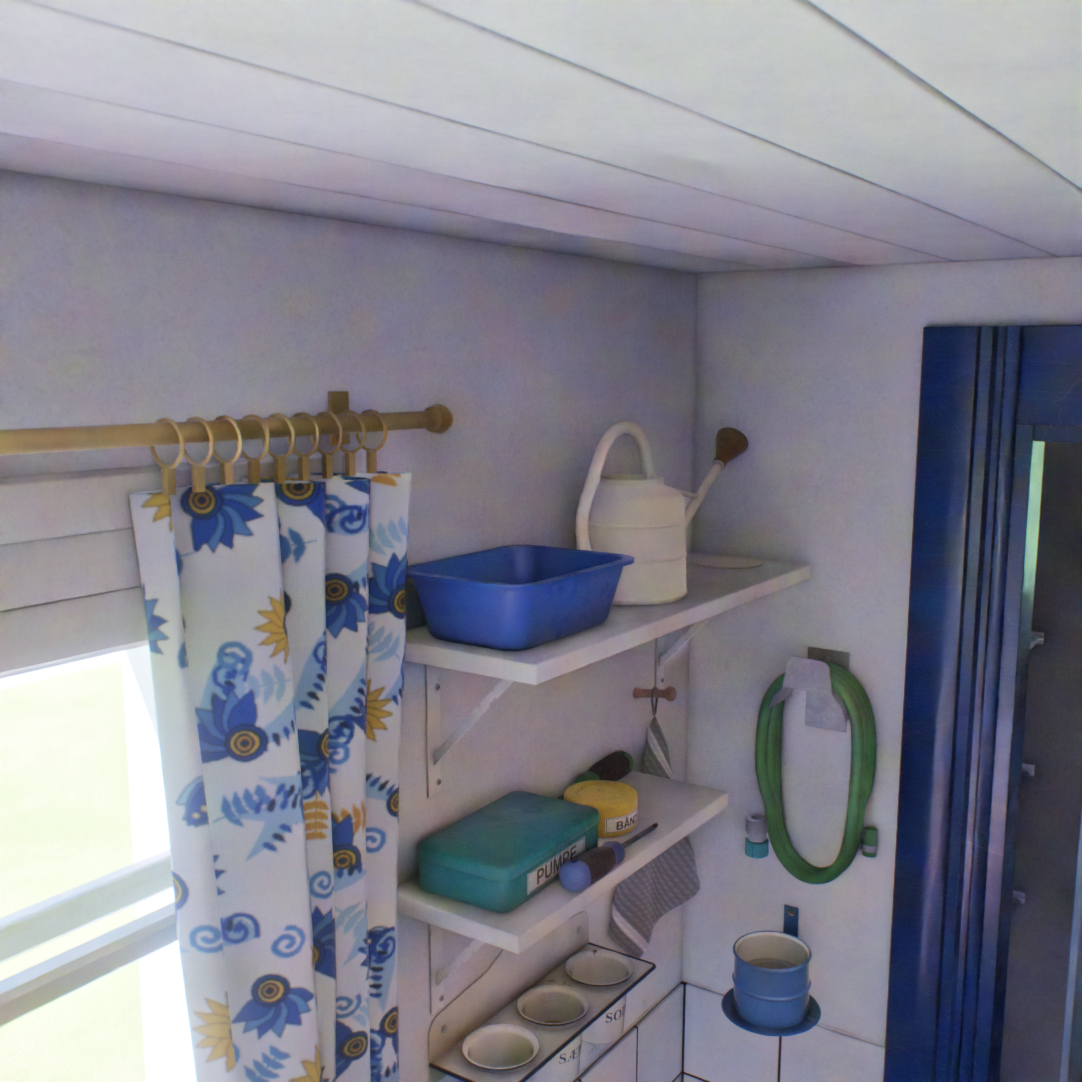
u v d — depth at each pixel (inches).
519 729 54.24
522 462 52.47
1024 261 55.41
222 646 34.54
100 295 33.99
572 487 56.12
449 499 48.36
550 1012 56.30
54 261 32.69
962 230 43.97
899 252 52.43
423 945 49.67
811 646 64.00
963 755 59.31
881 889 63.58
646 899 63.41
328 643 38.09
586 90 21.94
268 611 34.97
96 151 28.45
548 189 34.22
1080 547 93.54
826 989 66.22
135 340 35.12
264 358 39.37
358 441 39.48
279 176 32.07
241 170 31.11
